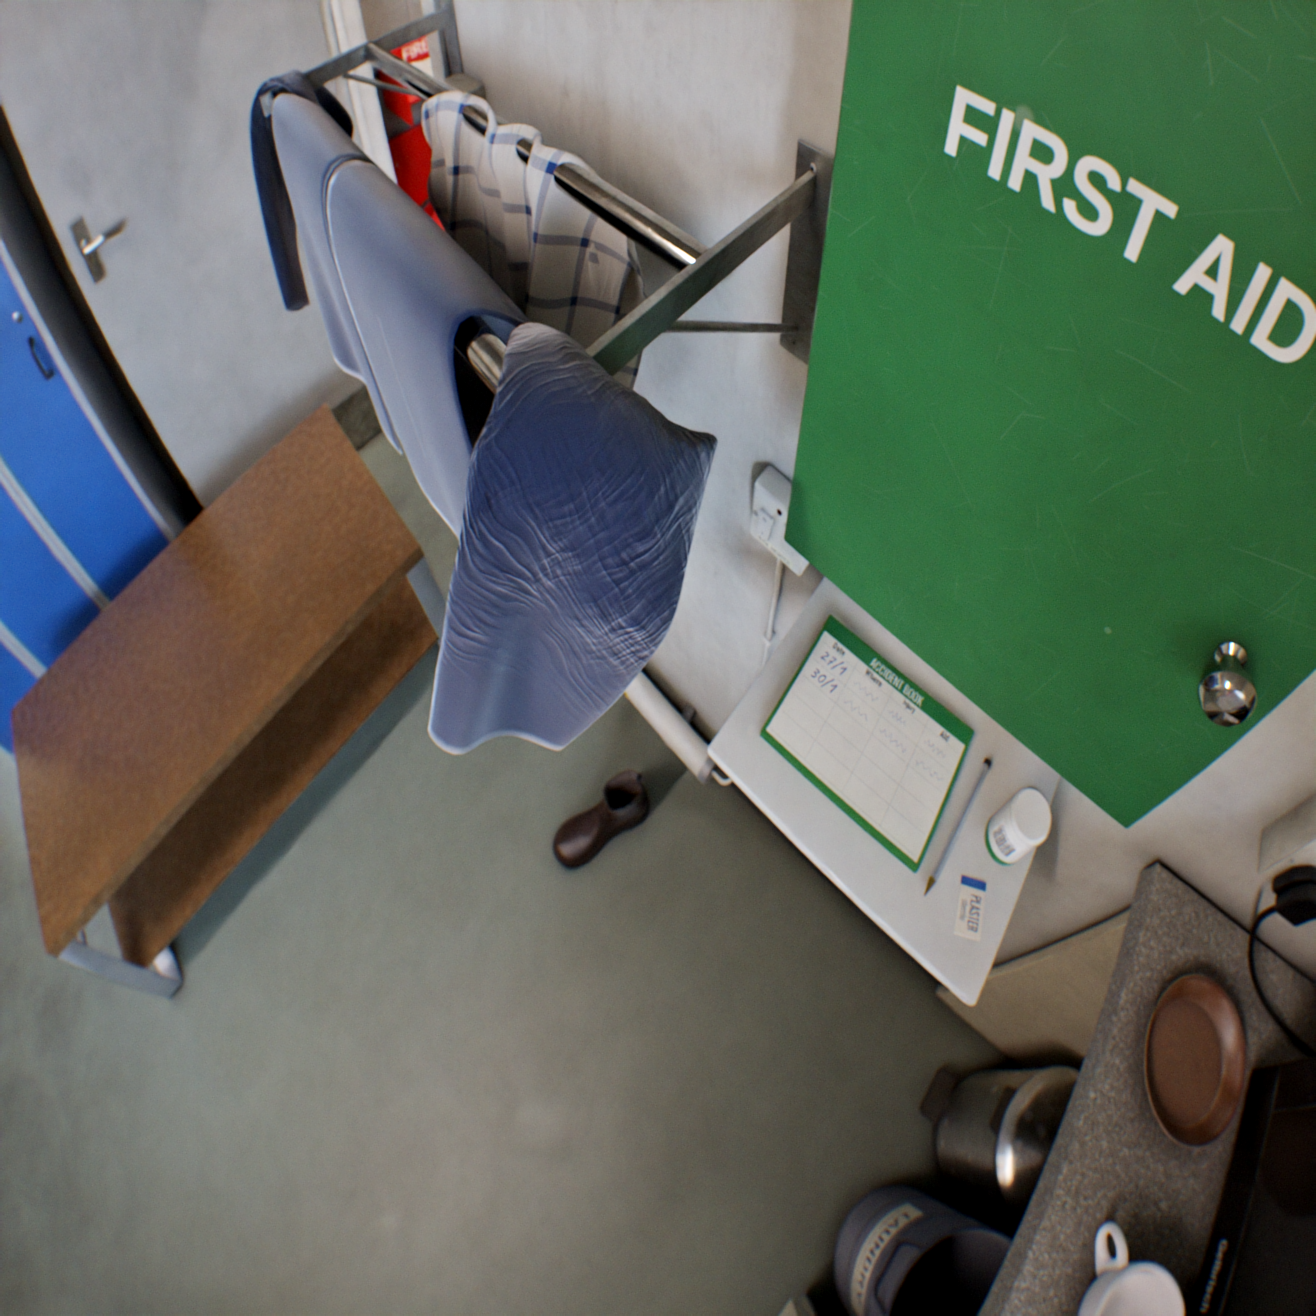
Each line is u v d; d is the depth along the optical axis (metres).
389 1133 0.864
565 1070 1.009
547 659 0.399
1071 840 0.631
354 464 1.429
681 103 0.603
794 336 0.626
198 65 1.154
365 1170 0.803
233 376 1.531
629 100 0.656
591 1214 0.830
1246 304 0.198
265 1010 0.954
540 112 0.793
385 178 0.502
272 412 1.684
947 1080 0.968
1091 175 0.231
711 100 0.573
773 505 0.727
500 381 0.315
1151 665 0.298
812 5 0.453
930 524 0.389
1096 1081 0.398
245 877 1.130
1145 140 0.208
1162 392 0.242
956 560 0.384
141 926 0.870
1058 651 0.348
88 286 1.083
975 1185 0.728
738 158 0.582
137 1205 0.574
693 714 1.382
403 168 2.069
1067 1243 0.310
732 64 0.536
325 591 1.203
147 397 1.311
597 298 0.614
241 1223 0.648
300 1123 0.825
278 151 0.629
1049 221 0.254
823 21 0.453
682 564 0.379
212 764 0.925
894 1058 1.035
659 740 1.497
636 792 1.379
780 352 0.657
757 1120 0.966
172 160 1.182
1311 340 0.181
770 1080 1.018
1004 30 0.232
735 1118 0.968
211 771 0.925
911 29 0.263
